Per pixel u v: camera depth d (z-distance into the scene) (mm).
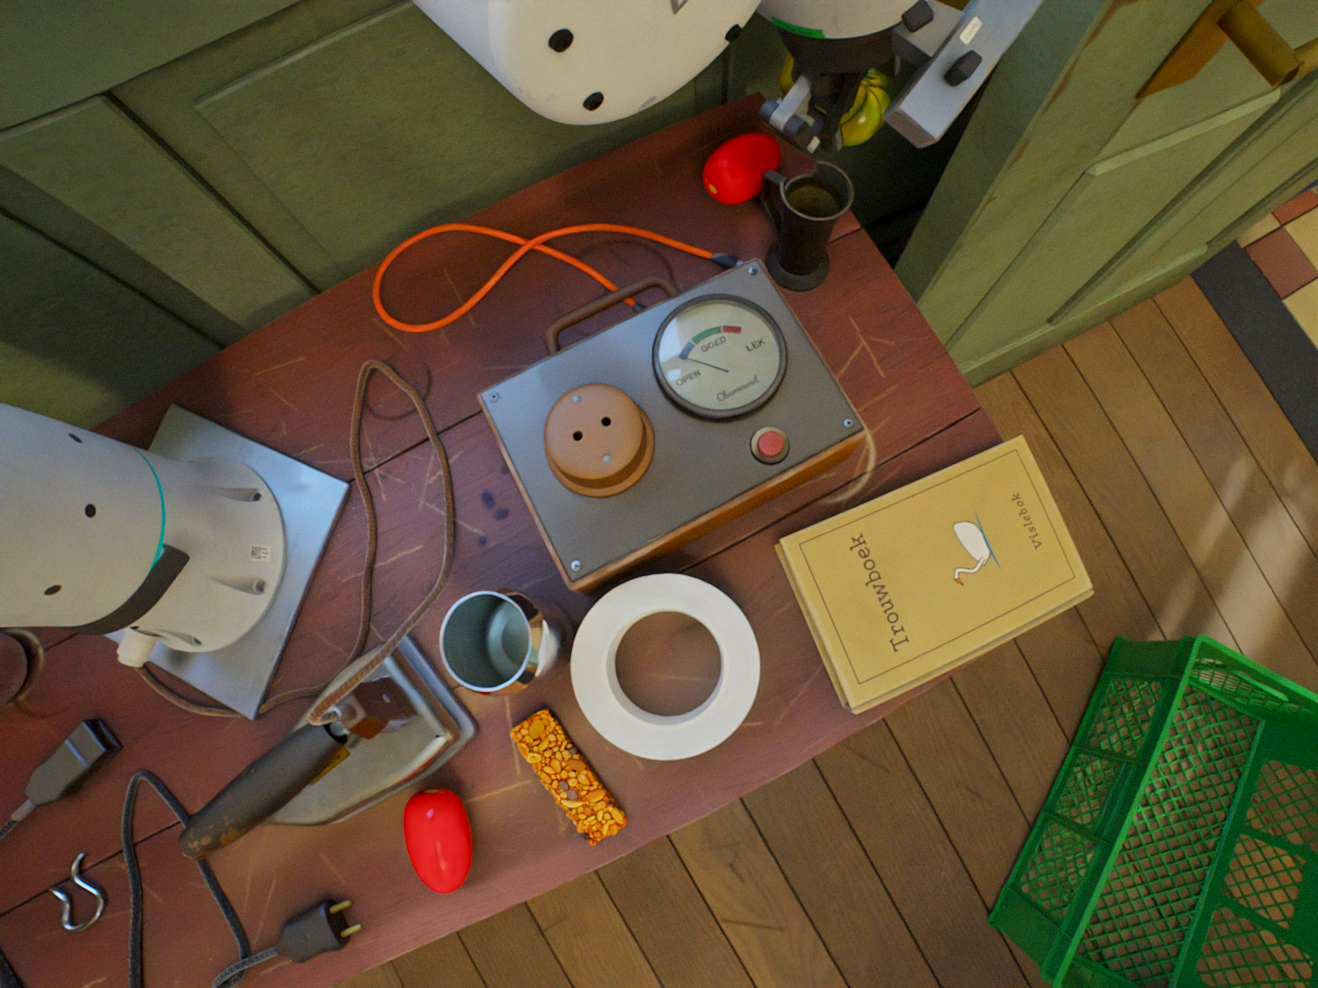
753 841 1144
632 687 485
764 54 623
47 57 326
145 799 460
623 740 431
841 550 473
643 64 176
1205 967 1071
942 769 1170
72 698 477
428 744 435
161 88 377
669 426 452
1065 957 863
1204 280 1406
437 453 521
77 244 437
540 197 579
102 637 489
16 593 298
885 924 1103
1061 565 469
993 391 1339
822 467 490
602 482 420
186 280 508
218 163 446
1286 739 1101
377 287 555
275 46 393
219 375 543
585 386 422
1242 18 333
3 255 408
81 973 431
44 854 450
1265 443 1312
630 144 592
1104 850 927
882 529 476
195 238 478
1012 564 469
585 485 427
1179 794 1145
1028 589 465
